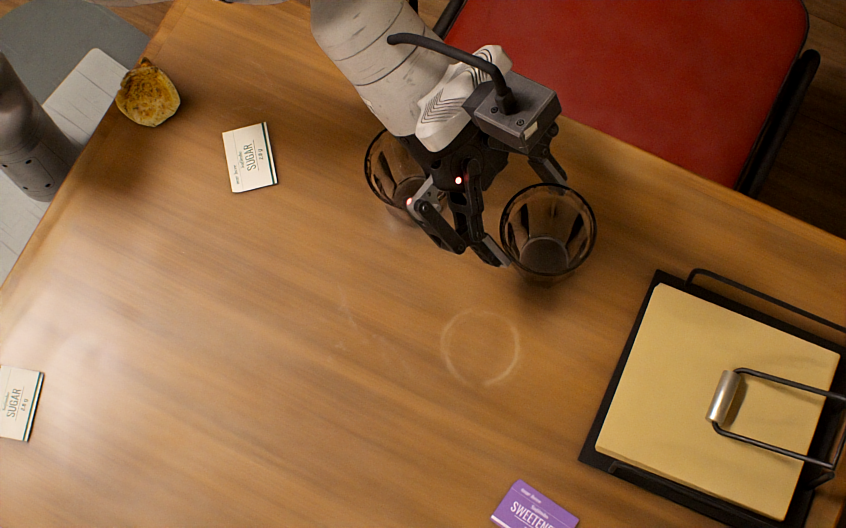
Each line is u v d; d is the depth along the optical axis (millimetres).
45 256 1078
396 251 1064
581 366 1024
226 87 1122
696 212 1062
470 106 826
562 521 982
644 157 1081
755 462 969
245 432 1020
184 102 1119
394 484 1000
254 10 1146
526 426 1010
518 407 1015
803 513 970
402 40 818
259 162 1091
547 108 797
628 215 1064
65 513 1005
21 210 1569
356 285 1056
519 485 993
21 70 1646
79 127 1603
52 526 1002
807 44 1933
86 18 1666
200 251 1072
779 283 1038
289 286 1058
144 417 1028
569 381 1020
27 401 1033
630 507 985
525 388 1020
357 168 1090
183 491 1006
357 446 1012
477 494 994
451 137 841
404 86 862
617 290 1043
